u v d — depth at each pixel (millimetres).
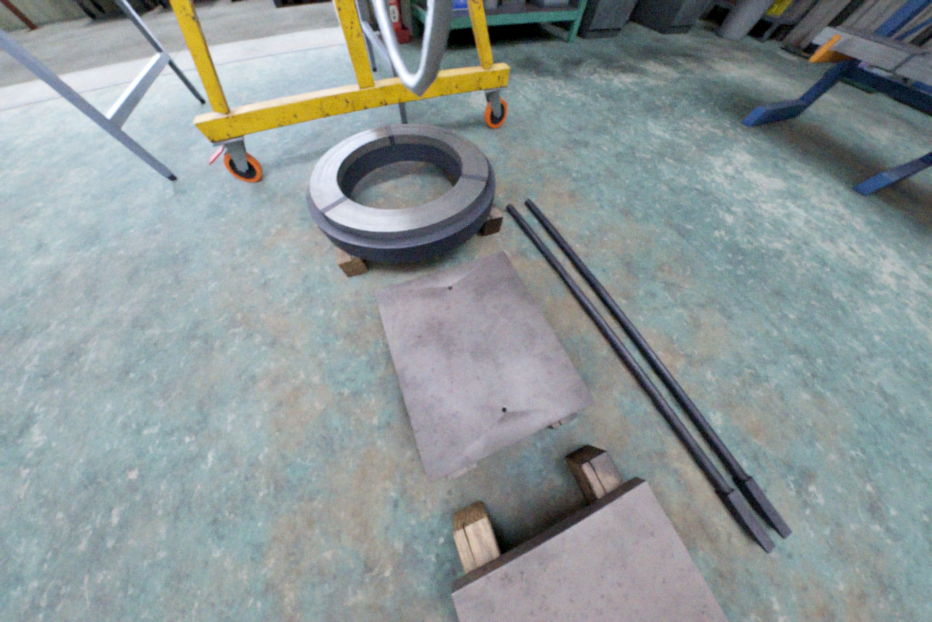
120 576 347
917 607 333
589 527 323
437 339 438
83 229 716
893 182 847
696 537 385
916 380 512
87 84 1318
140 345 533
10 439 432
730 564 367
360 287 615
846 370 523
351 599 347
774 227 752
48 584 336
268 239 692
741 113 1160
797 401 490
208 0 2446
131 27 1966
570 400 391
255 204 766
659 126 1054
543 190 806
